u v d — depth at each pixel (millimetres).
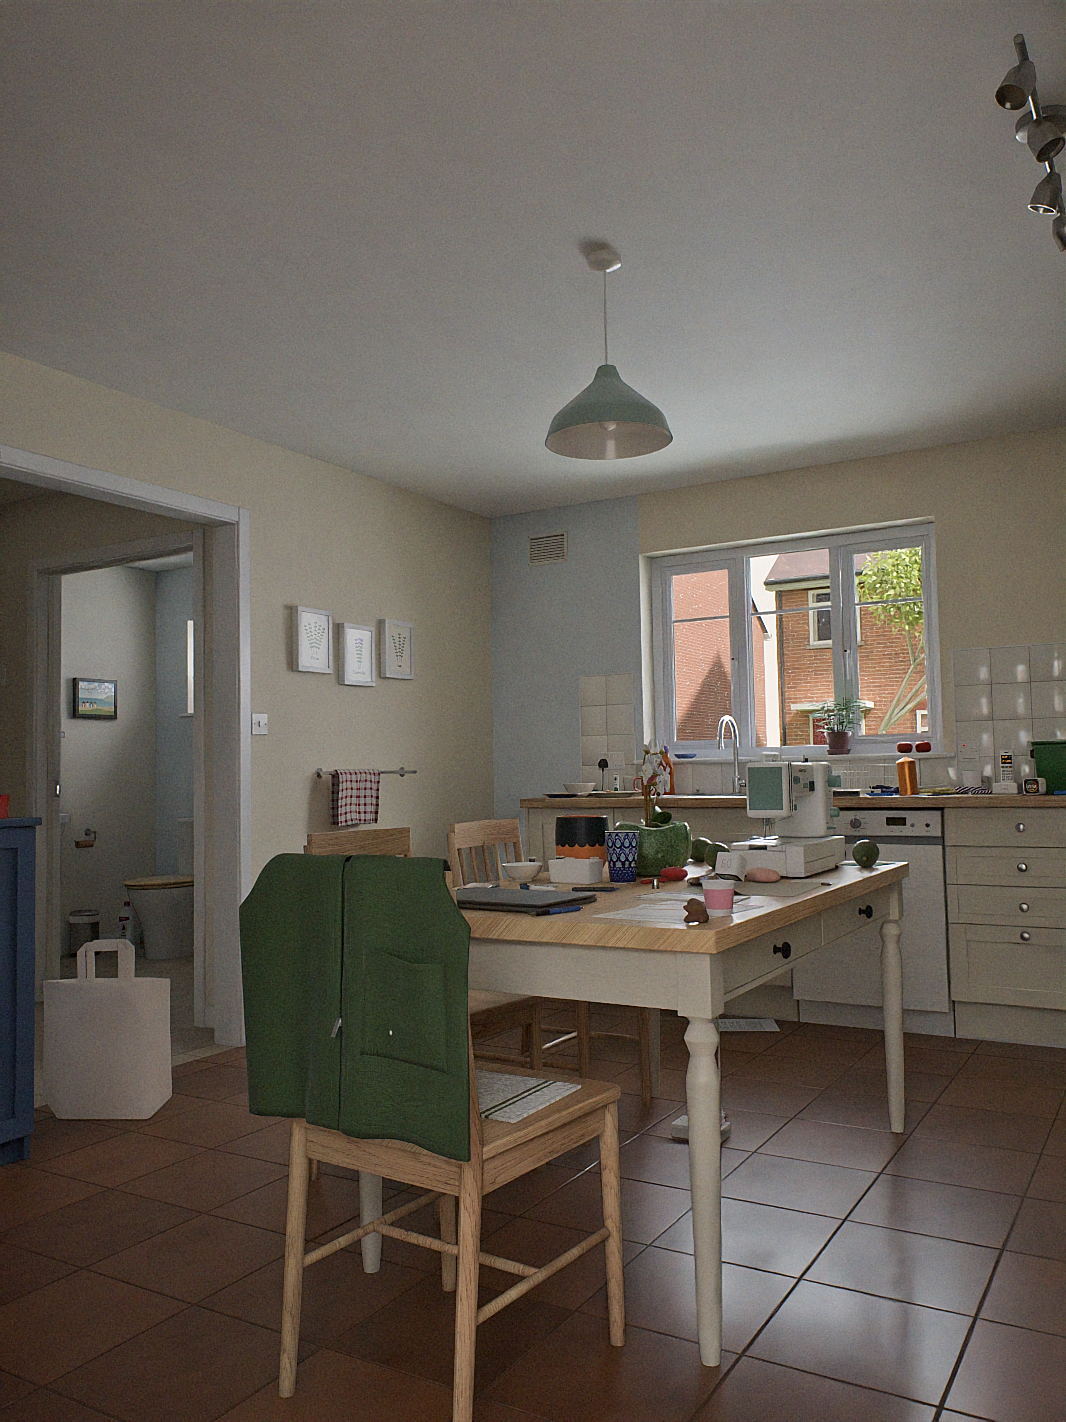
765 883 2657
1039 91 2273
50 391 3673
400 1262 2337
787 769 2808
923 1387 1829
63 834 6619
